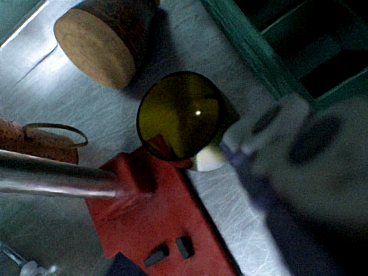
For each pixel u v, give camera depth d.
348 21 0.230
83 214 0.365
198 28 0.356
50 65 0.457
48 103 0.439
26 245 0.392
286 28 0.250
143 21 0.334
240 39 0.226
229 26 0.223
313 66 0.283
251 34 0.157
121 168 0.295
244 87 0.314
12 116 0.467
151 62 0.374
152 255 0.286
